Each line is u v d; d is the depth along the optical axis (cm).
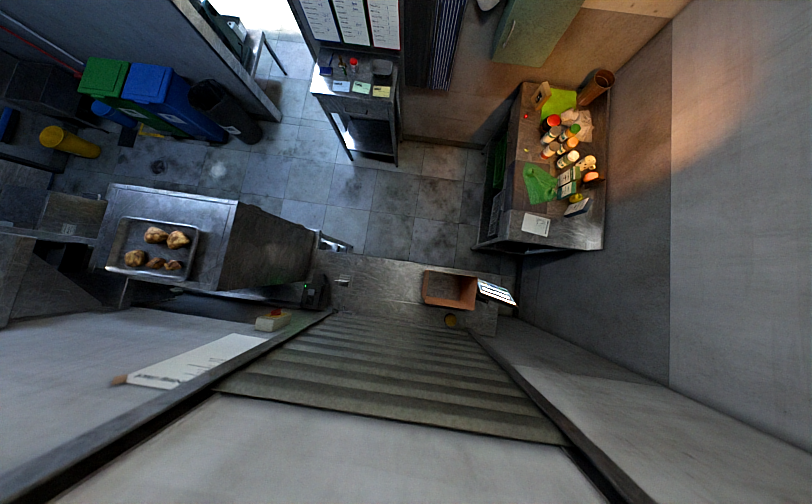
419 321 114.6
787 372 58.5
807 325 56.7
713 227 77.2
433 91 162.1
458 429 44.1
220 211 70.5
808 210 59.0
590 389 71.8
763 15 72.6
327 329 86.2
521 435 42.6
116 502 24.5
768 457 49.6
